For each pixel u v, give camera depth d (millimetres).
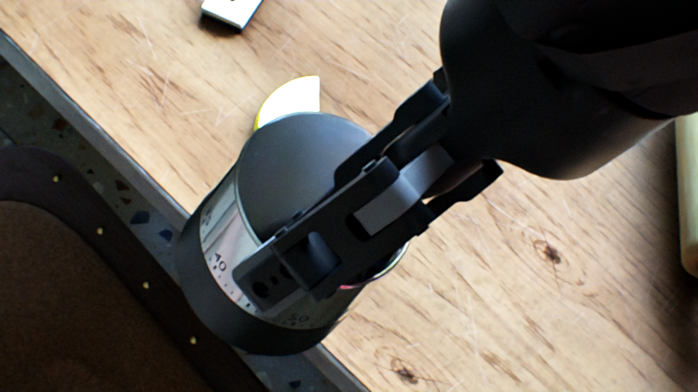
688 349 946
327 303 723
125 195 1852
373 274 719
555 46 593
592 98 611
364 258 642
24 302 1260
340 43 1029
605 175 995
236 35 1028
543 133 626
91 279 1274
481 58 626
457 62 634
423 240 970
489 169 668
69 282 1270
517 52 616
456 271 962
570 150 631
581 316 952
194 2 1037
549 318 951
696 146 967
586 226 979
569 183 992
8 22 1024
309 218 645
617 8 576
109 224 1309
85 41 1021
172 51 1020
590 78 601
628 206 987
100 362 1240
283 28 1032
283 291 692
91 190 1322
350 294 720
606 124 620
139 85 1008
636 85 596
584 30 582
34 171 1327
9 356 1237
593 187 991
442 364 935
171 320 1274
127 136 992
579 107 615
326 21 1036
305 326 741
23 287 1265
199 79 1012
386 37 1033
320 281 659
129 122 996
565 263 967
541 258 968
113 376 1235
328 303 723
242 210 709
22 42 1018
